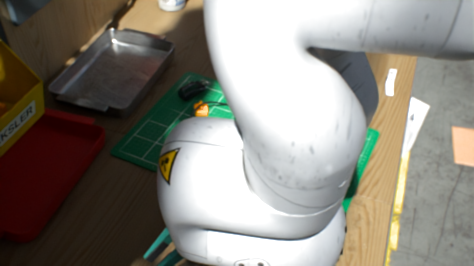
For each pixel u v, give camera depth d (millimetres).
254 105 299
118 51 1264
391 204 941
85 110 1109
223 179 410
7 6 1012
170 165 419
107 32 1277
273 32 288
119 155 1009
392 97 1162
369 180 980
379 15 284
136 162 996
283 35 293
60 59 1213
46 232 882
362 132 345
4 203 921
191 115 1073
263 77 289
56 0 1153
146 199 935
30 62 1117
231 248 508
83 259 845
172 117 1093
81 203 927
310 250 498
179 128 436
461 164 2282
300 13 289
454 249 1965
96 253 853
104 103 1121
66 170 978
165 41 1248
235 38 284
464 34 284
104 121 1085
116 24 1359
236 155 413
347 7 283
